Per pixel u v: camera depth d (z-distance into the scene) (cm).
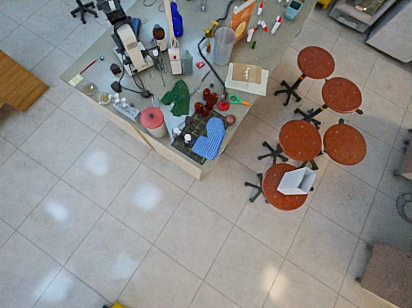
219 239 178.1
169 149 112.7
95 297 161.1
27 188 180.3
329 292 171.7
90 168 188.2
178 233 177.4
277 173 138.0
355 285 174.4
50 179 183.5
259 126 209.8
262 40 134.1
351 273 176.8
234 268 172.5
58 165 187.3
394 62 242.9
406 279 138.3
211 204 185.8
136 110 107.8
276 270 174.0
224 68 126.5
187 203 184.8
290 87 214.3
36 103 202.5
